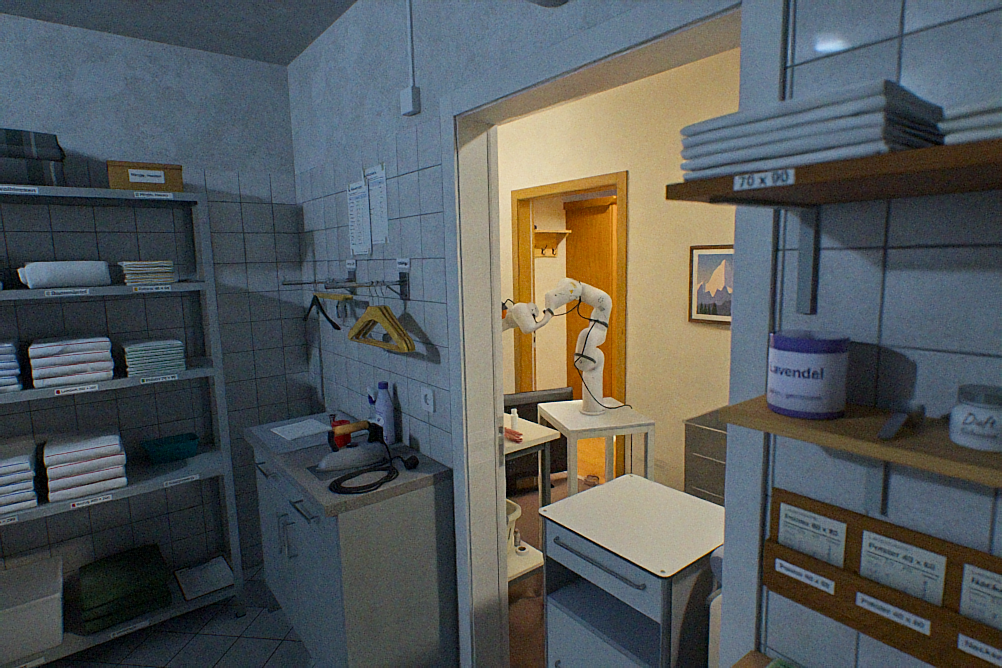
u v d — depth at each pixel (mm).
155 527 2650
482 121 1719
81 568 2414
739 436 1034
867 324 859
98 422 2472
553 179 3826
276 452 2092
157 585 2347
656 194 3176
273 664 2230
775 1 904
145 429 2586
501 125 4210
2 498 1997
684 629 1372
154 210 2526
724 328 2927
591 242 5169
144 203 2485
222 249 2714
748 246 983
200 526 2772
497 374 1860
